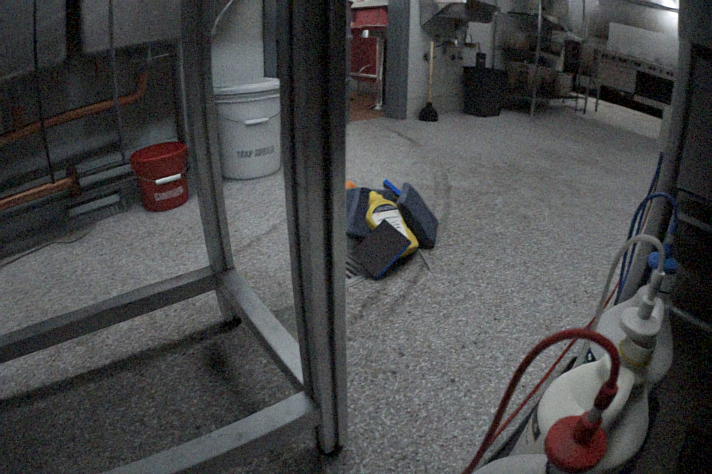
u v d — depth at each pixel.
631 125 3.473
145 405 0.555
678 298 0.813
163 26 0.969
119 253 0.994
